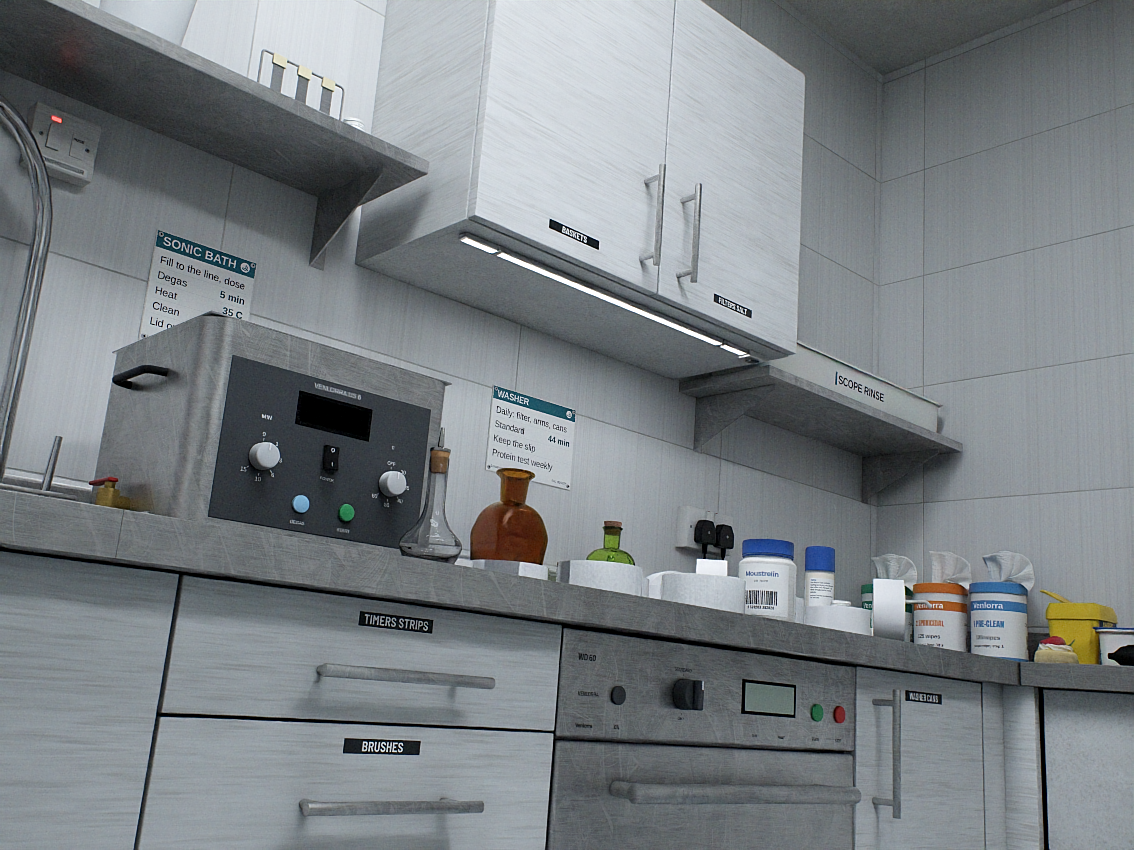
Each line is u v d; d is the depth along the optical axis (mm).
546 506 2099
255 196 1760
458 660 1179
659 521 2309
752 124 2154
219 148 1693
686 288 1957
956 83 2987
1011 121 2844
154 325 1619
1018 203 2779
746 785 1392
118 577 949
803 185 2830
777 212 2176
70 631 918
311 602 1069
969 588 2472
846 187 2969
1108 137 2650
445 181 1719
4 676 881
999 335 2738
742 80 2149
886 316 2985
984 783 1889
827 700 1617
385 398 1363
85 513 898
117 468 1317
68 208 1560
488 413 2030
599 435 2220
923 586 2525
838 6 2881
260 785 1013
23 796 881
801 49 2898
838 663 1701
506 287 1923
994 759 1921
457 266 1845
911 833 1720
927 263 2929
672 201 1960
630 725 1340
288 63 1832
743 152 2123
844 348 2868
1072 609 2303
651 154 1936
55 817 895
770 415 2531
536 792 1229
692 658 1430
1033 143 2786
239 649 1015
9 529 859
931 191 2969
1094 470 2503
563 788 1256
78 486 1519
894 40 3006
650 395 2338
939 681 1832
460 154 1704
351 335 1850
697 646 1440
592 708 1301
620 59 1911
